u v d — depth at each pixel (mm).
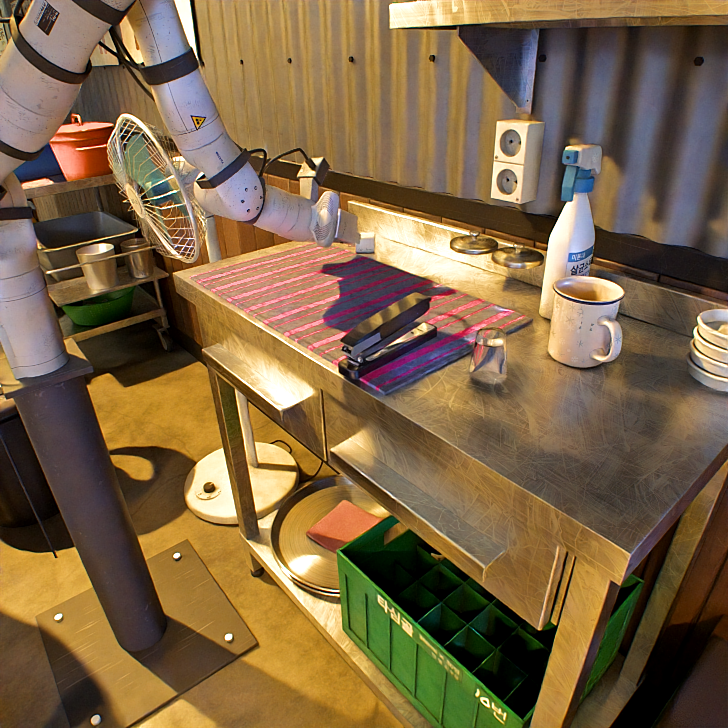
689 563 844
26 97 619
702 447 552
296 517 1406
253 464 1746
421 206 1100
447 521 609
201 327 1087
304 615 1342
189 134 687
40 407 903
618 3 524
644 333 775
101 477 1024
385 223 1172
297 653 1255
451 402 635
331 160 1288
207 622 1315
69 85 625
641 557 471
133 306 2537
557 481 515
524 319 813
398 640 949
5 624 1320
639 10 512
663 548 935
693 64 659
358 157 1198
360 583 979
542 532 508
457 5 660
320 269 1016
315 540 1334
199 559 1484
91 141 2037
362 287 936
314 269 1017
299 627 1314
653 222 772
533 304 870
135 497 1716
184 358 2502
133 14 622
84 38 576
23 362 873
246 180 755
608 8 532
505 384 666
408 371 689
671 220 748
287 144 1396
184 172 1250
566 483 512
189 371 2398
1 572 1461
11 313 831
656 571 962
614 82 753
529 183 869
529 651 1014
